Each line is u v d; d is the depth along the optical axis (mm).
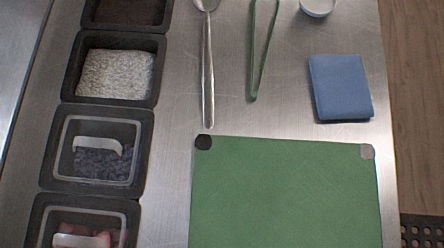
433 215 1772
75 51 921
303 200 797
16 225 766
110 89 913
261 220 779
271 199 795
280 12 991
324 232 774
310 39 963
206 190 797
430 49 2131
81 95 909
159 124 862
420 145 1906
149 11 1037
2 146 717
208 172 812
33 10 838
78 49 924
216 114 876
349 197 803
